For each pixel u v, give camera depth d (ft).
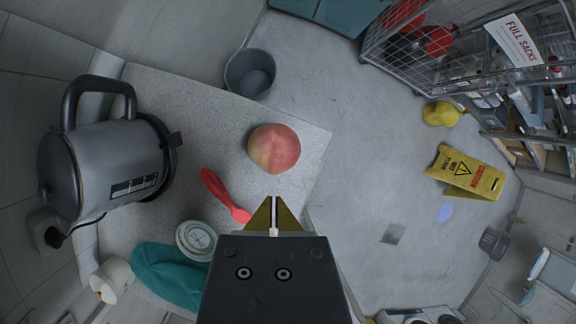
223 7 2.010
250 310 0.213
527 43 0.886
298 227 0.460
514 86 1.599
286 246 0.332
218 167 1.173
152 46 1.235
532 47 0.864
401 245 4.853
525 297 2.933
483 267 5.837
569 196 2.459
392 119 4.293
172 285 1.209
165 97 1.073
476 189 3.180
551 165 3.056
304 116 4.098
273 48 3.821
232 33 2.760
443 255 5.187
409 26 3.086
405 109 4.292
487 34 2.308
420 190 4.652
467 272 5.643
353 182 4.411
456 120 3.621
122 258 1.179
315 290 0.251
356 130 4.246
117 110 1.037
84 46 0.575
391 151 4.402
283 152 0.950
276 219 0.526
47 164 0.375
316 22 3.725
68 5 0.330
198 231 1.190
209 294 0.226
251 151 0.990
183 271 1.143
